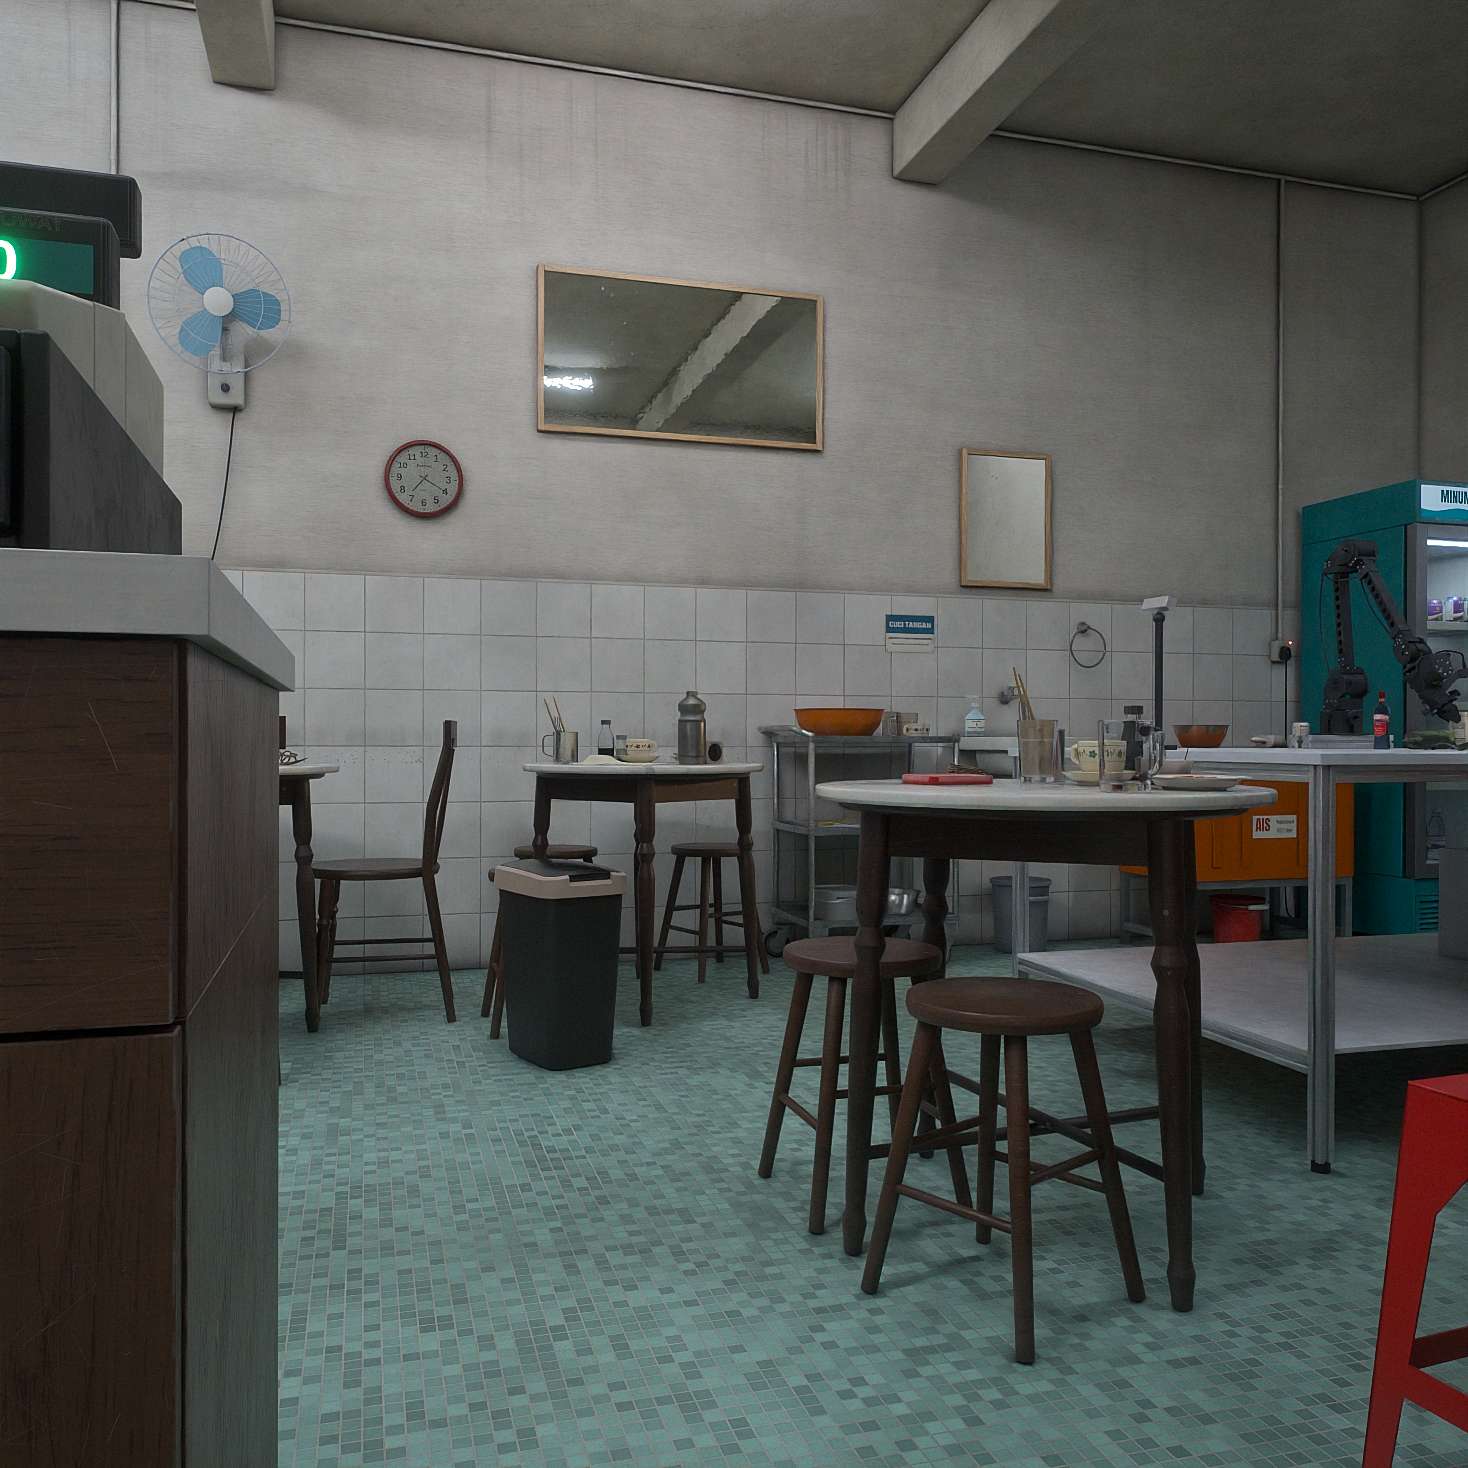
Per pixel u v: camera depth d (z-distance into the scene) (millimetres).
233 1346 709
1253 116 4905
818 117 4818
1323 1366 1640
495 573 4473
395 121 4370
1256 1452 1442
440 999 3930
